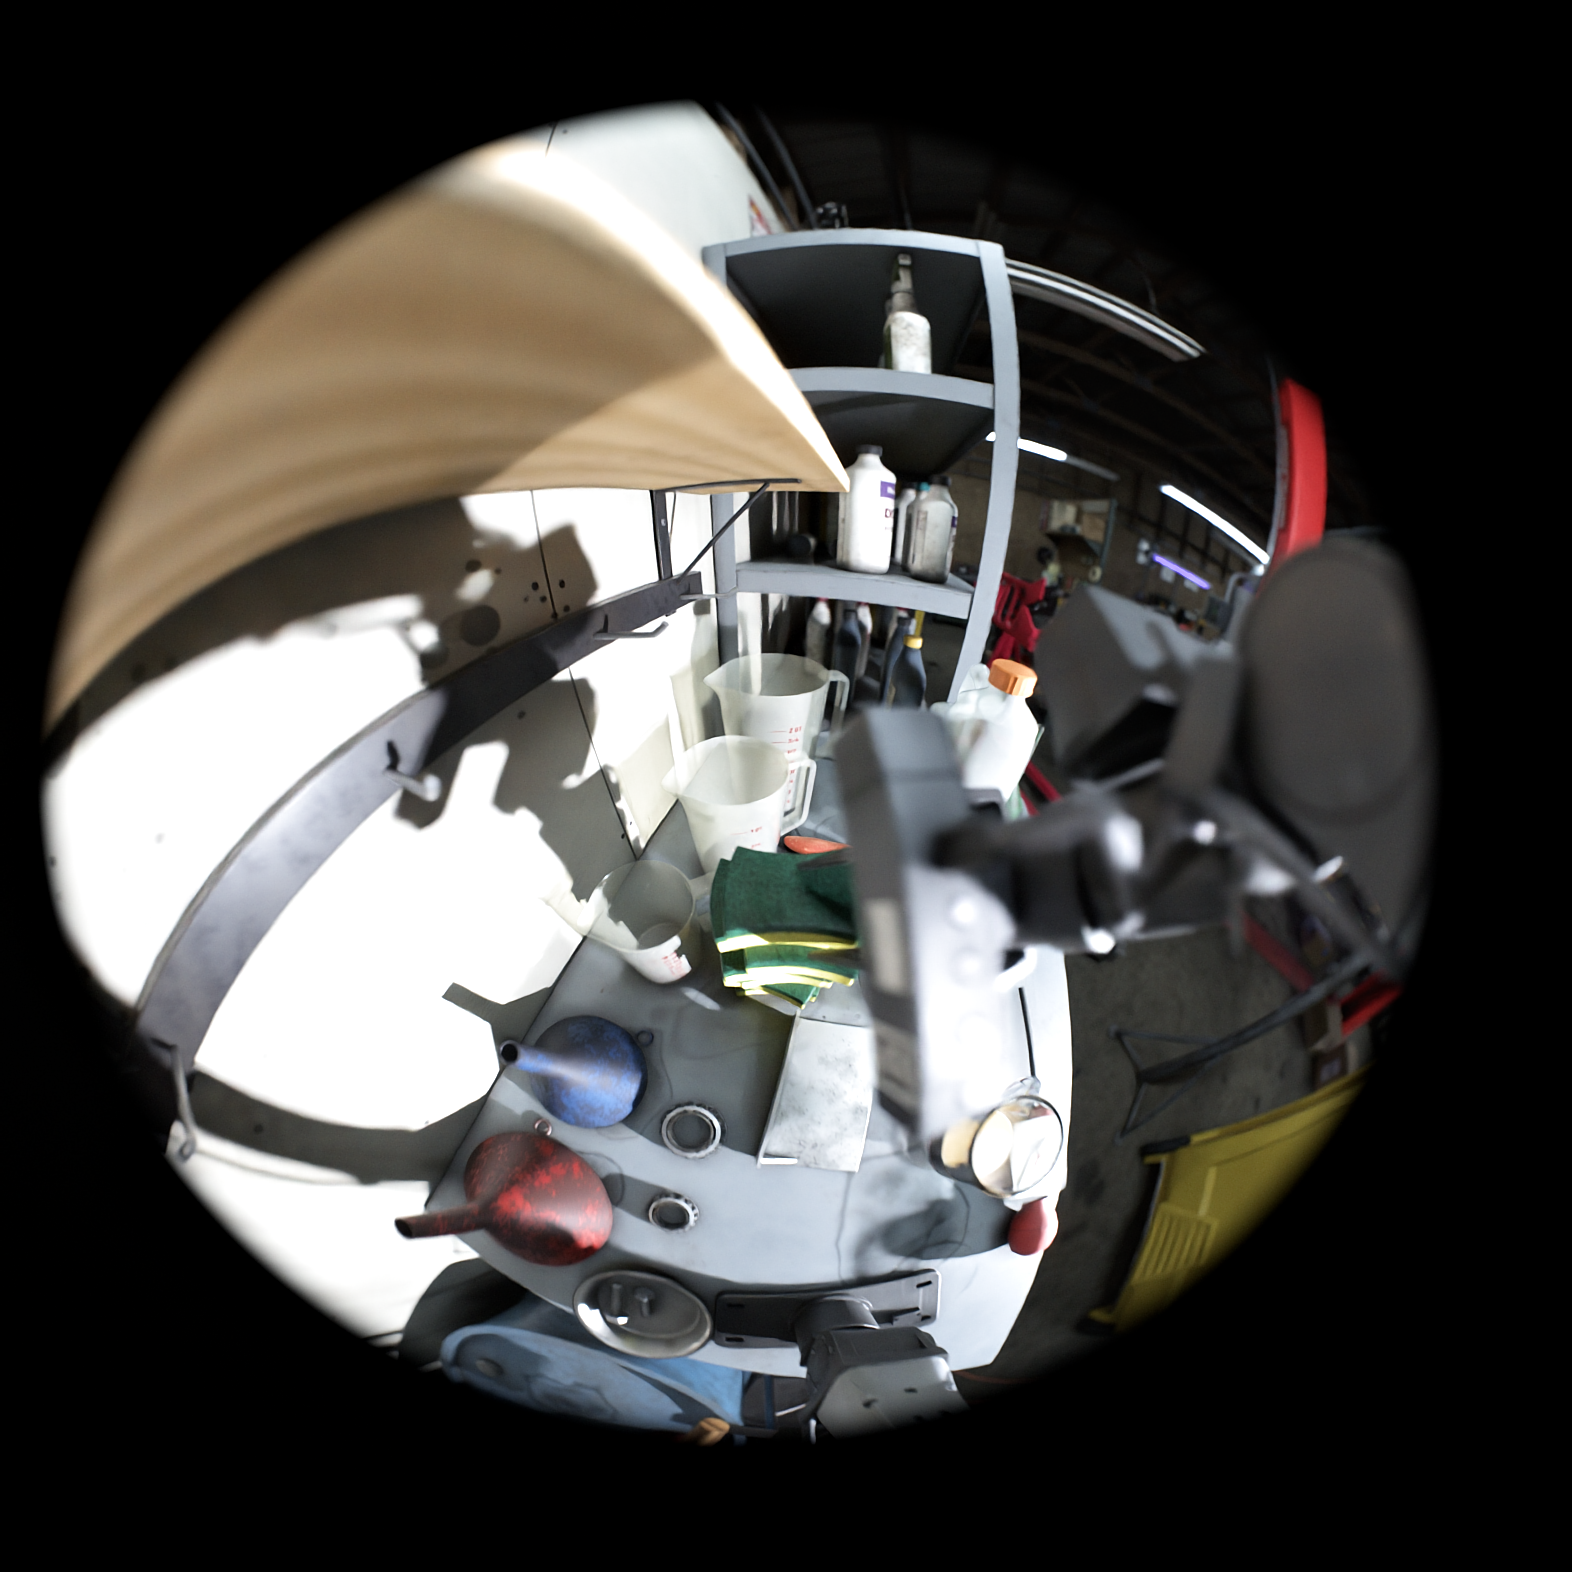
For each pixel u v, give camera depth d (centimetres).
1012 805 47.6
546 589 23.8
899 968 7.2
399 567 12.4
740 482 28.1
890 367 26.1
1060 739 10.1
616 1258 9.3
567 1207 11.6
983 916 7.5
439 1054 17.1
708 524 45.1
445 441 5.9
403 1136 10.5
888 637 85.9
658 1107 22.7
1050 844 8.9
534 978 29.4
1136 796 6.7
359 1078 9.5
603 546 28.0
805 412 11.4
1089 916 7.6
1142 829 6.1
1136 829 6.3
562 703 29.1
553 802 30.3
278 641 7.1
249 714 6.4
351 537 8.9
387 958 14.6
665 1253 10.5
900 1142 18.6
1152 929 5.6
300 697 9.1
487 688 19.5
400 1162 8.7
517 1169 13.1
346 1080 8.5
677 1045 27.9
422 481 8.3
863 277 16.6
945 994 6.6
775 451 16.2
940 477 35.6
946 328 25.7
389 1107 10.7
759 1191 16.2
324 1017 8.9
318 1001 8.9
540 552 21.9
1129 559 296.6
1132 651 6.5
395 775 13.0
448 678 16.9
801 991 27.7
